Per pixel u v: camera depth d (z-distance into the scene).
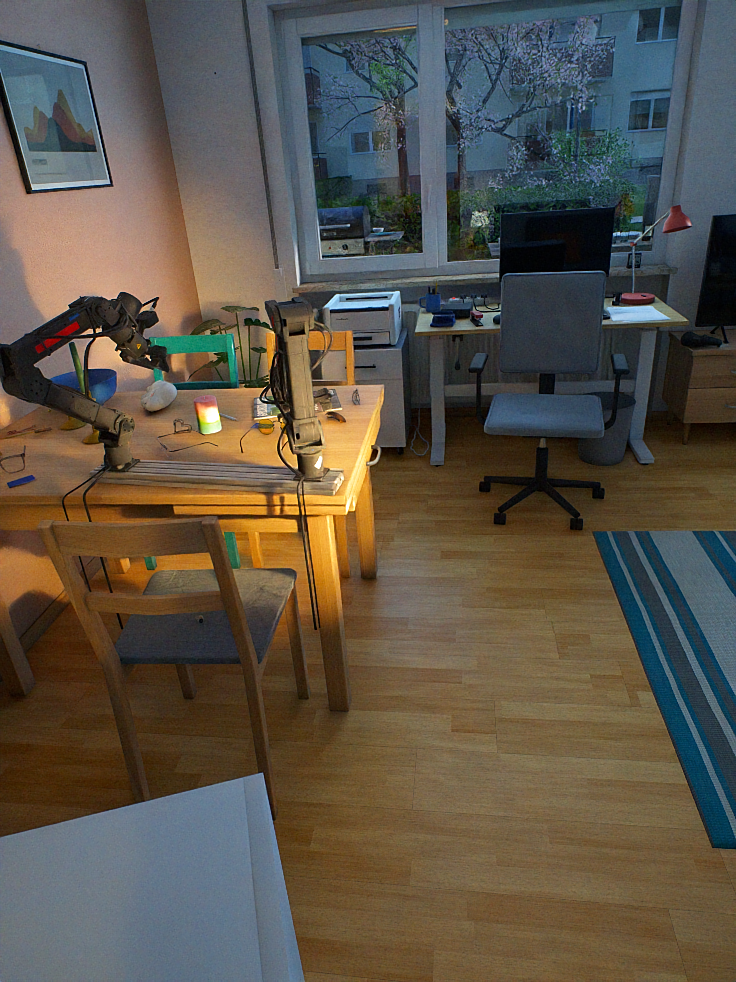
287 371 1.457
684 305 3.481
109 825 0.777
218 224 3.608
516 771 1.707
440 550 2.693
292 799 1.679
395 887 1.456
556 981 1.270
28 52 2.304
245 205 3.545
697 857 1.469
